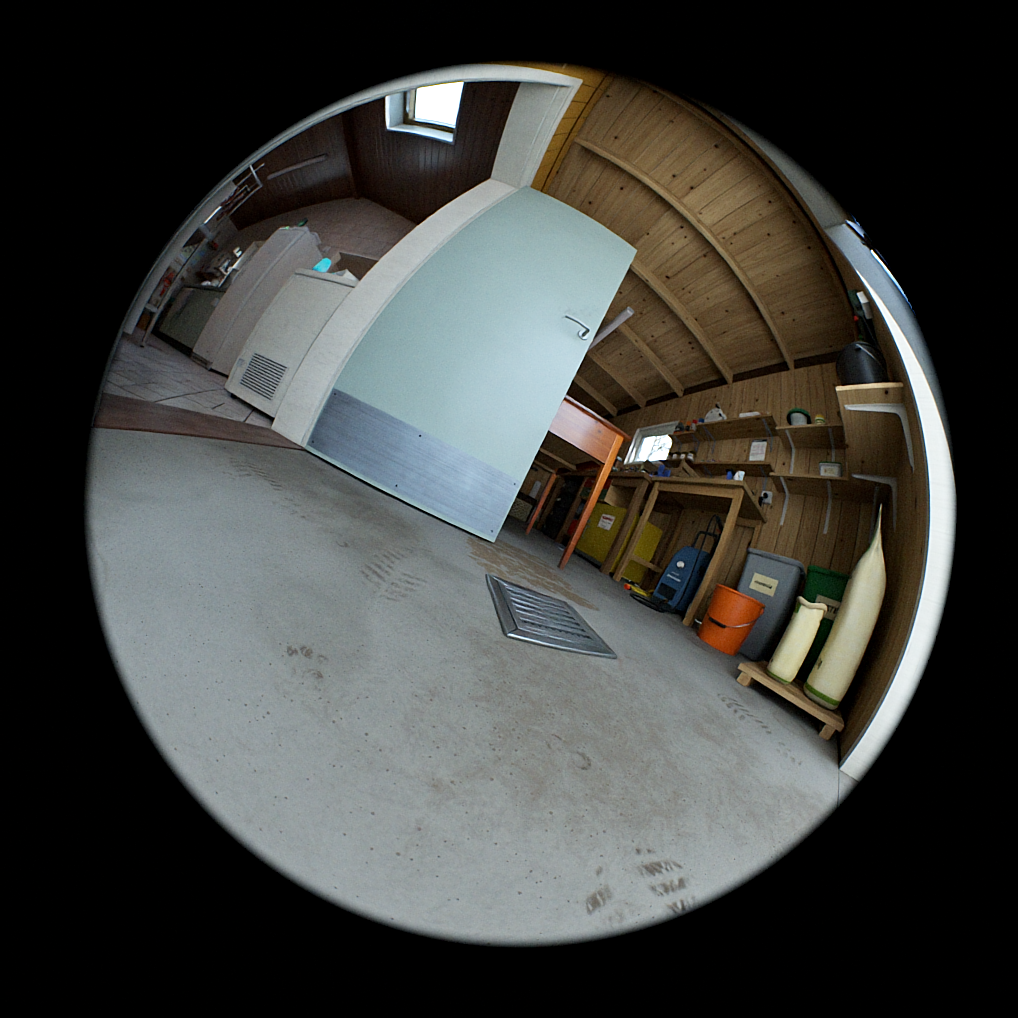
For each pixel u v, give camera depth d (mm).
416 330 773
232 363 1197
